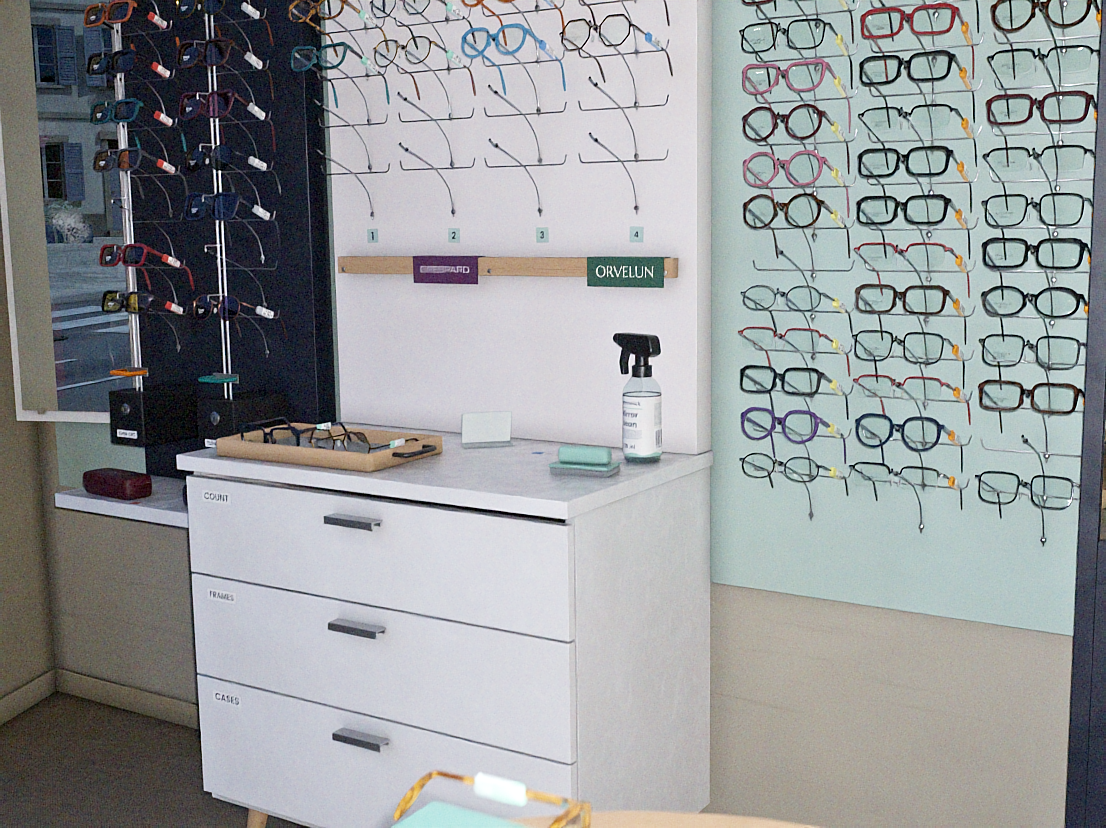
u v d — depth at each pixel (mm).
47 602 3352
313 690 2194
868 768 2222
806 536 2178
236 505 2234
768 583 2226
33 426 3281
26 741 3055
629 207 2212
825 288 2104
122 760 2939
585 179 2250
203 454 2279
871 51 2016
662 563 2128
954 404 2018
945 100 1966
